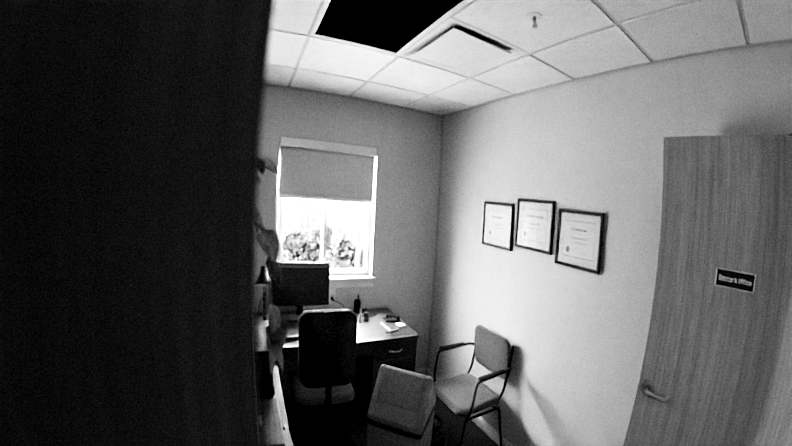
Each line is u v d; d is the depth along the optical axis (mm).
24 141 111
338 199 3131
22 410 107
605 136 1736
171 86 154
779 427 532
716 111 1050
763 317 711
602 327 1694
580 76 1875
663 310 1201
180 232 160
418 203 3468
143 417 150
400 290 3431
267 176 2815
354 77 2531
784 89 675
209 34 161
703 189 1036
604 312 1692
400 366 2703
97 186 137
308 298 2863
